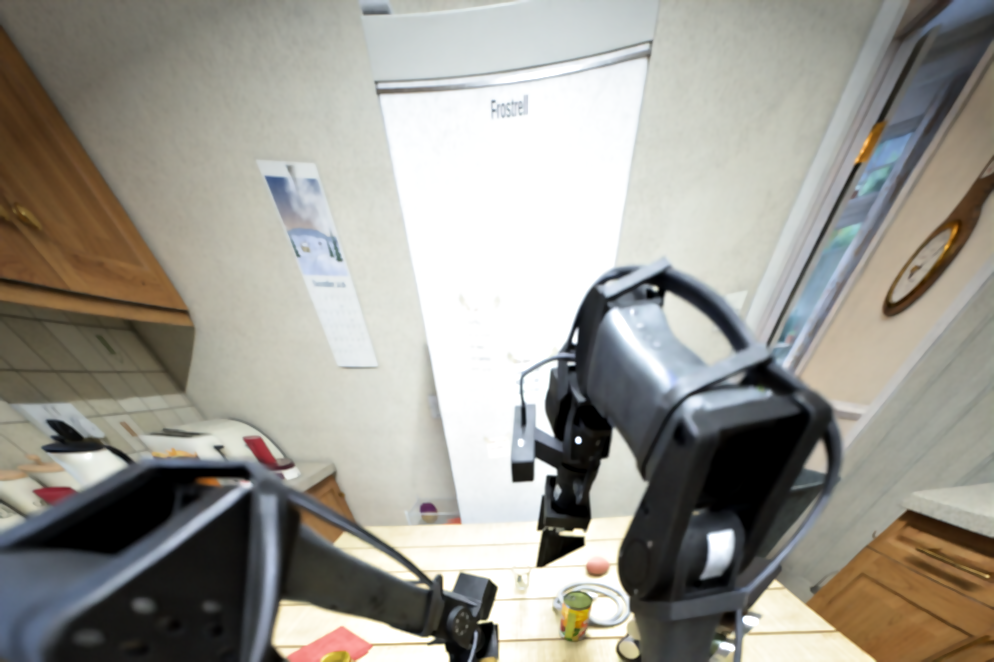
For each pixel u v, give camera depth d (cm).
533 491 126.0
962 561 97.8
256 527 14.4
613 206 79.3
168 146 116.9
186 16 104.5
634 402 23.2
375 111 108.1
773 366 18.9
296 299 134.6
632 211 116.5
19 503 109.1
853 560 123.5
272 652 18.3
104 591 11.7
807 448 18.3
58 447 98.6
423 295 89.3
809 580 184.7
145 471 16.1
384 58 70.8
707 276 126.0
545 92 71.6
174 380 157.7
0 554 13.7
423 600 30.1
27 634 11.3
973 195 151.0
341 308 134.5
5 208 102.5
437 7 99.4
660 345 23.0
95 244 117.5
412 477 181.3
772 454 20.4
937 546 102.6
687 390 18.9
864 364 179.8
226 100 110.4
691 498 18.5
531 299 88.7
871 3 100.5
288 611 85.7
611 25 68.2
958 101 163.2
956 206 155.1
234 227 124.9
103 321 138.5
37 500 110.4
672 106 106.0
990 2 373.1
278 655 18.7
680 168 111.9
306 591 19.0
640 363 22.5
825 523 176.9
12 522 105.9
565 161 75.9
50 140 113.2
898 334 167.7
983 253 146.5
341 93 107.2
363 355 143.7
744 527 22.9
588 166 76.2
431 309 90.9
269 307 137.1
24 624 11.4
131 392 142.9
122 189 123.7
